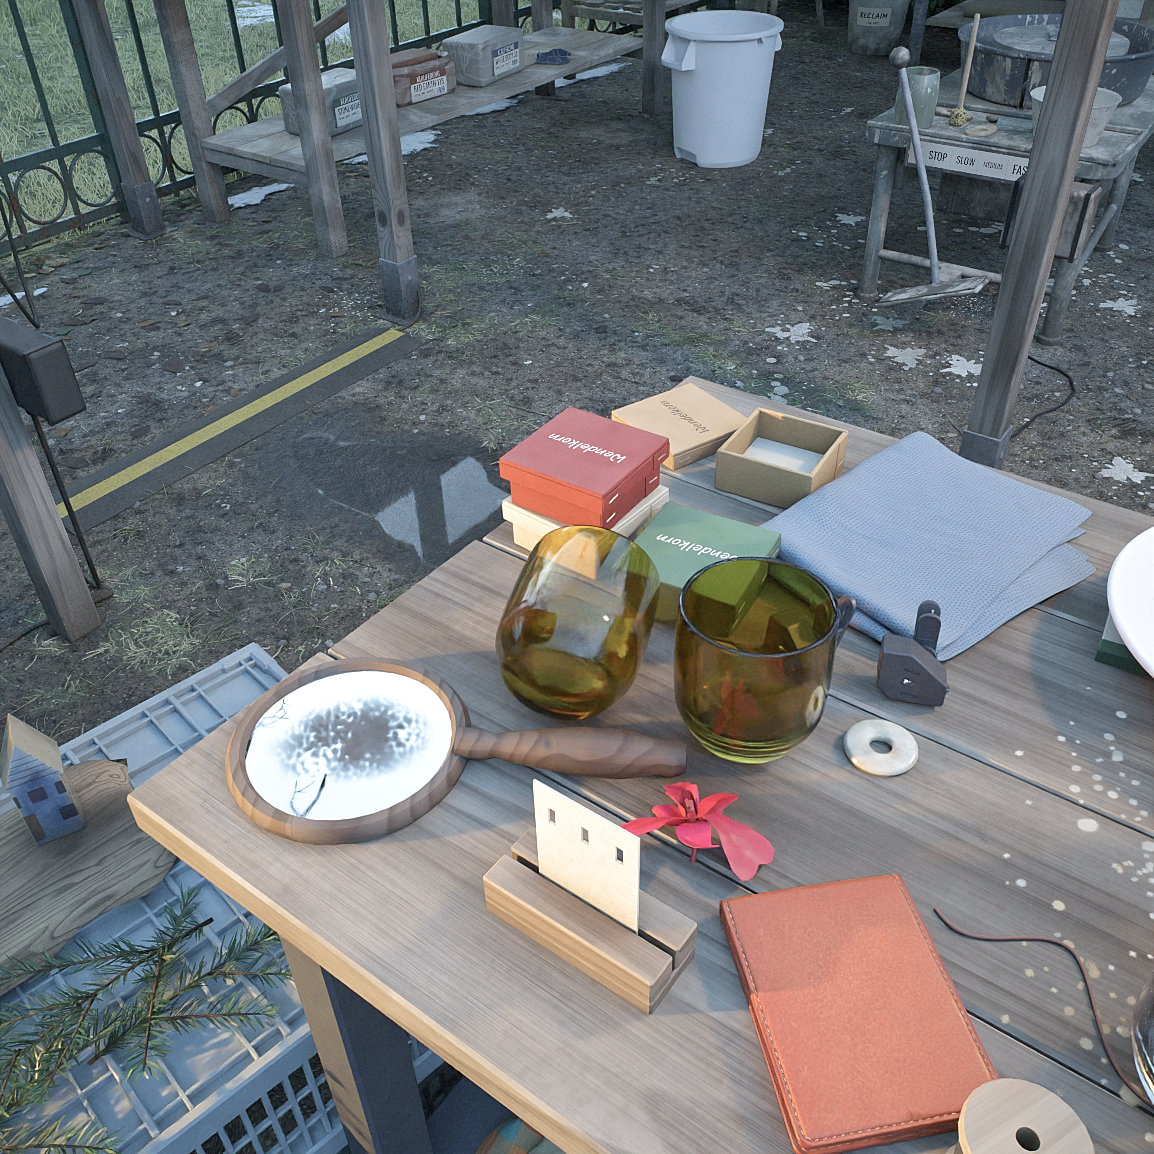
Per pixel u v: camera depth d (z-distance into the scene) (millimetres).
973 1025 444
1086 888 494
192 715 1022
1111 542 697
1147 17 2849
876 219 2649
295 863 518
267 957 817
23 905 819
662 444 673
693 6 5423
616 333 2670
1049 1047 436
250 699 1036
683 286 2879
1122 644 609
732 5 5403
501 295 2868
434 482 2168
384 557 1977
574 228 3232
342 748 562
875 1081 414
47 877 839
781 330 2652
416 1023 462
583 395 2430
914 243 3064
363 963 475
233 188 3608
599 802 544
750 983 449
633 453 665
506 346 2632
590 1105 423
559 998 459
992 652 619
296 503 2124
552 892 473
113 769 936
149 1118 716
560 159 3746
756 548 644
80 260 3138
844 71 4550
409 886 506
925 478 745
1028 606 638
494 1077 438
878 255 2702
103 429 2374
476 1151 867
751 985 448
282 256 3127
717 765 559
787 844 518
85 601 1805
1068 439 2224
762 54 3415
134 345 2698
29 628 1836
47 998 735
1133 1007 449
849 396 2391
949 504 720
